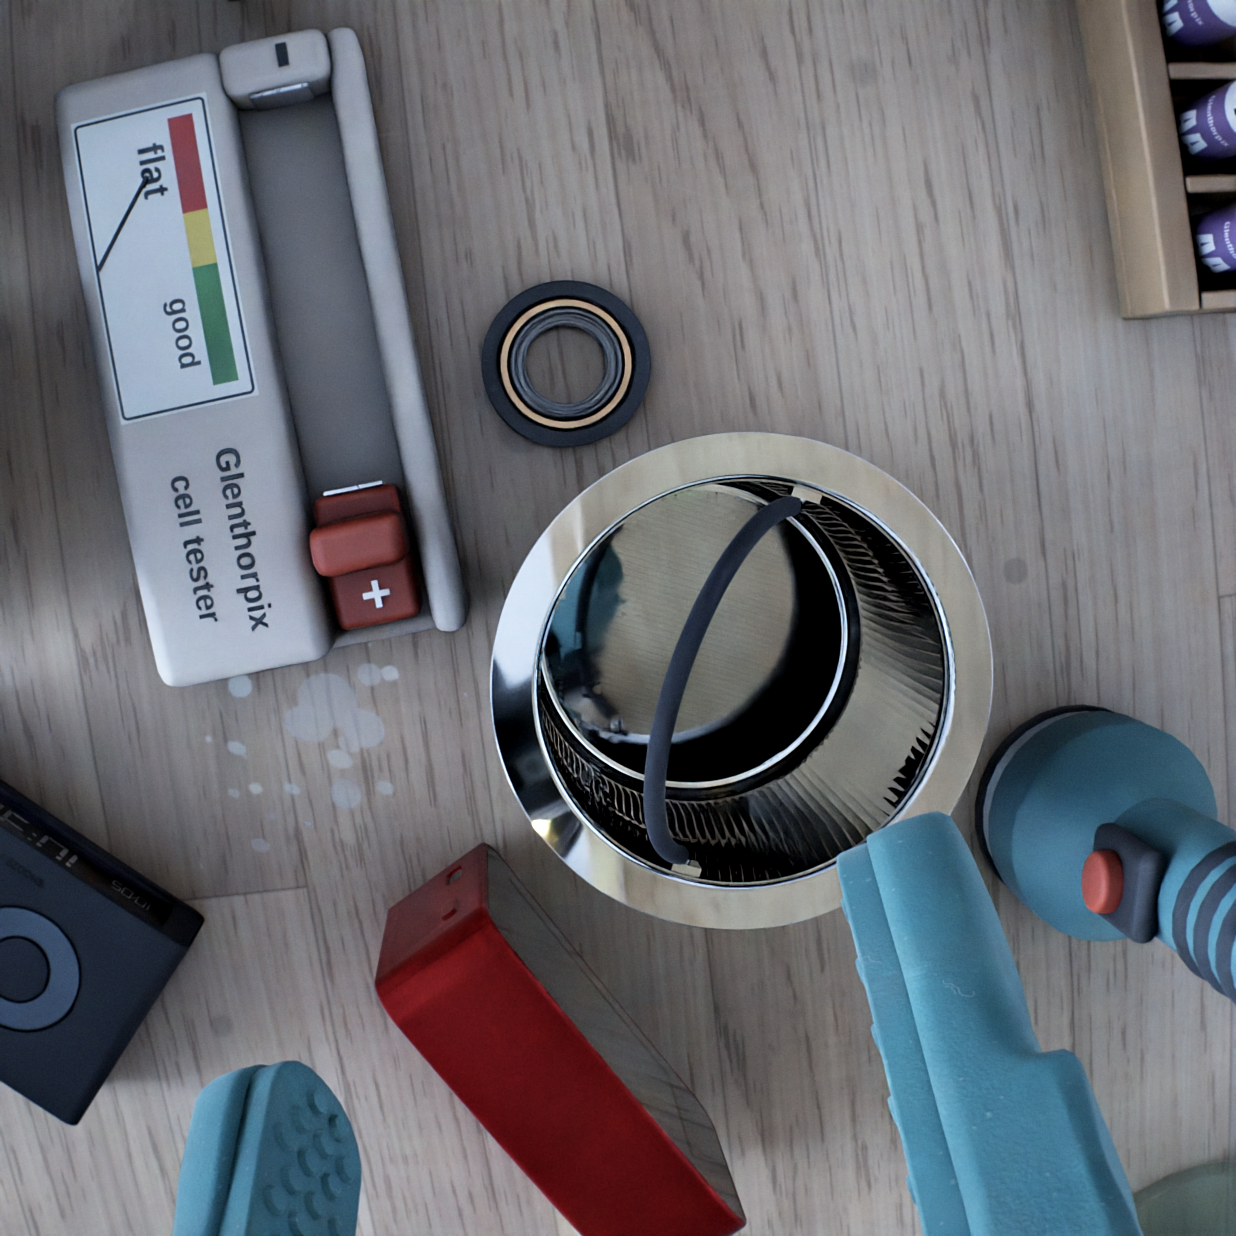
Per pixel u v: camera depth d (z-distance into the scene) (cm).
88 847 32.3
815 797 30.7
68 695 32.3
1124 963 35.2
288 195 30.8
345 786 33.1
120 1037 30.8
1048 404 33.6
